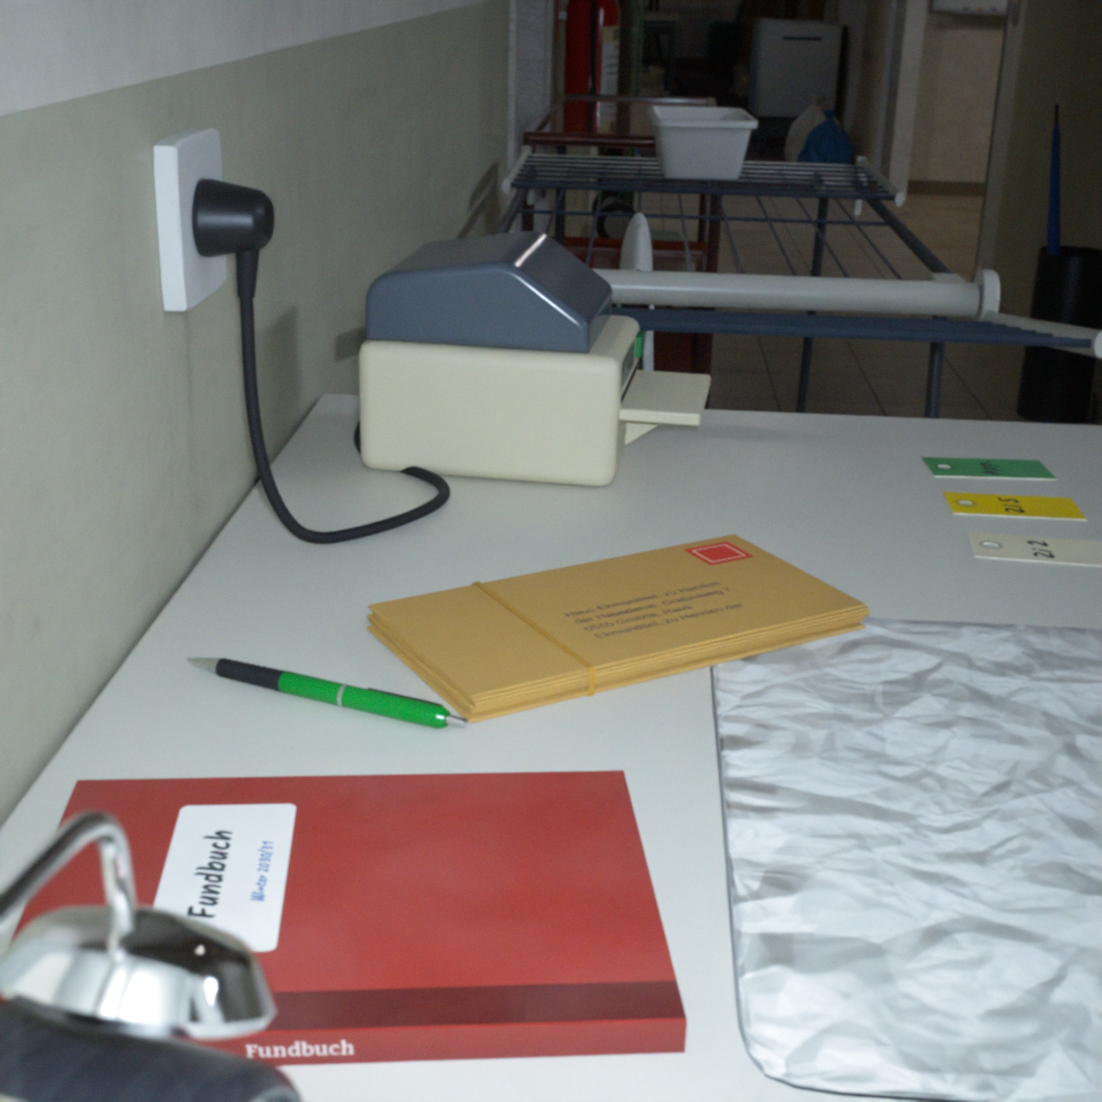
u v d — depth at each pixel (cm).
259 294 95.4
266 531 86.7
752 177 226.2
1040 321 134.1
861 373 486.7
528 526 88.6
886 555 85.7
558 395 93.0
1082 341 117.8
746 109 1370.1
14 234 57.2
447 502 92.1
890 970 50.1
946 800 60.4
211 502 86.4
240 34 88.0
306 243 108.4
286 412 104.5
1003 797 60.8
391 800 57.1
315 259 111.8
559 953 48.6
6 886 18.2
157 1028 20.6
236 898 51.0
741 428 108.4
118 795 57.0
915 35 821.1
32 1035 21.9
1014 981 49.7
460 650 69.3
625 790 58.3
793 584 77.6
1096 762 63.7
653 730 65.4
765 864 55.8
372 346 94.1
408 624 71.9
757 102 1023.1
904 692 69.4
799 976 49.7
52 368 61.5
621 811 56.8
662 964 48.2
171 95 75.6
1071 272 421.1
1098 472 101.0
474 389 93.7
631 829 55.6
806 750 64.0
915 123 866.0
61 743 64.5
